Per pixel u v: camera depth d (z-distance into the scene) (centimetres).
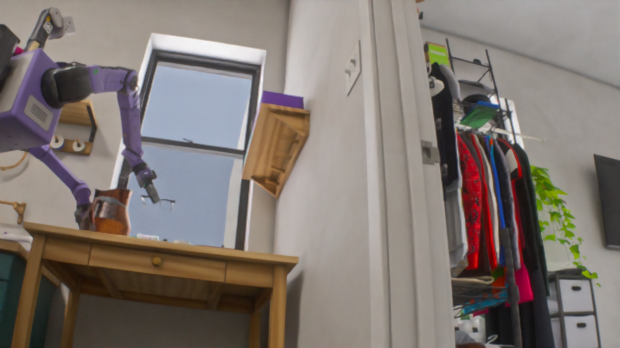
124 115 158.1
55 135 216.0
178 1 282.0
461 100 272.8
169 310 200.9
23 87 110.5
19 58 117.4
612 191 295.0
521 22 316.8
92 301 193.1
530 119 317.2
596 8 293.9
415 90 105.2
